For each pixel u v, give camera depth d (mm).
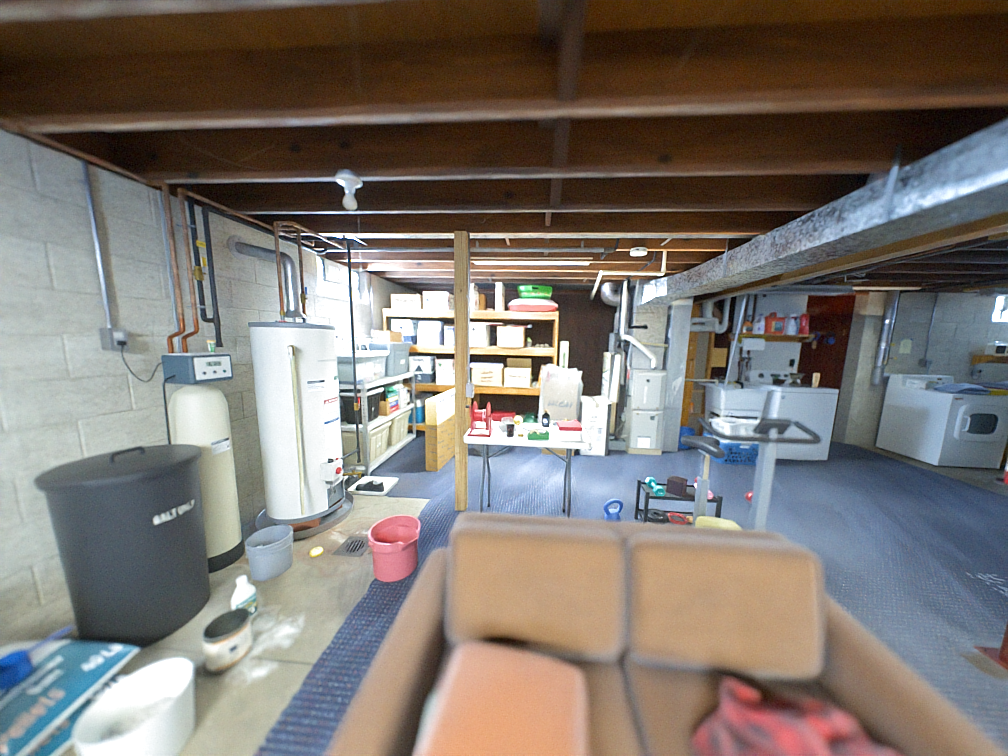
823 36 970
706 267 2847
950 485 3251
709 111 1046
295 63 1101
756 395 3893
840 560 2063
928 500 2915
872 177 1522
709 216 2163
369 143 1503
